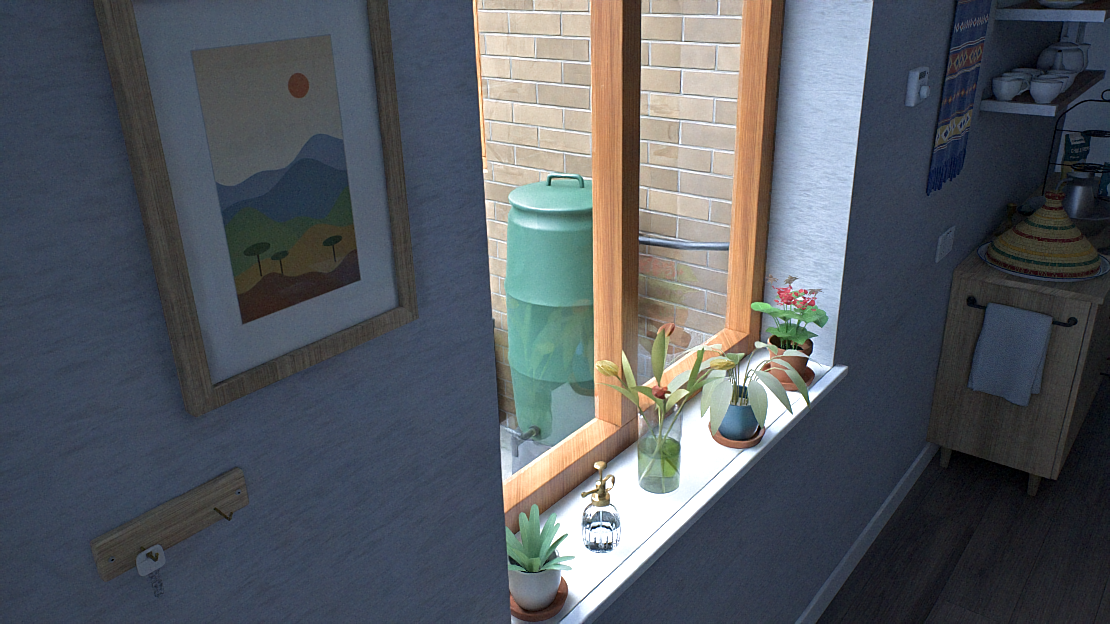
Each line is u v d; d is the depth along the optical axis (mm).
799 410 1933
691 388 1576
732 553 1878
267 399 821
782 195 2059
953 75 2325
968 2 2273
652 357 1636
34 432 658
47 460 671
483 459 1106
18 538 667
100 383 690
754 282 2128
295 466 866
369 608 1001
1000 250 2872
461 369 1032
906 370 2703
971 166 2759
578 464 1673
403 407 969
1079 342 2715
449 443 1046
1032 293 2756
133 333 702
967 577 2653
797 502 2151
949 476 3149
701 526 1710
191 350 717
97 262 666
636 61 1517
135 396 716
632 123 1552
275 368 787
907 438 2924
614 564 1472
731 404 1811
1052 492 3040
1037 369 2759
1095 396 3654
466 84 931
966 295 2890
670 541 1540
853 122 1894
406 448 988
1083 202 3115
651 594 1599
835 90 1897
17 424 647
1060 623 2465
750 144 2004
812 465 2177
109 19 608
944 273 2802
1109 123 5179
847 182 1947
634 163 1586
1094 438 3354
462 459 1072
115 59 620
